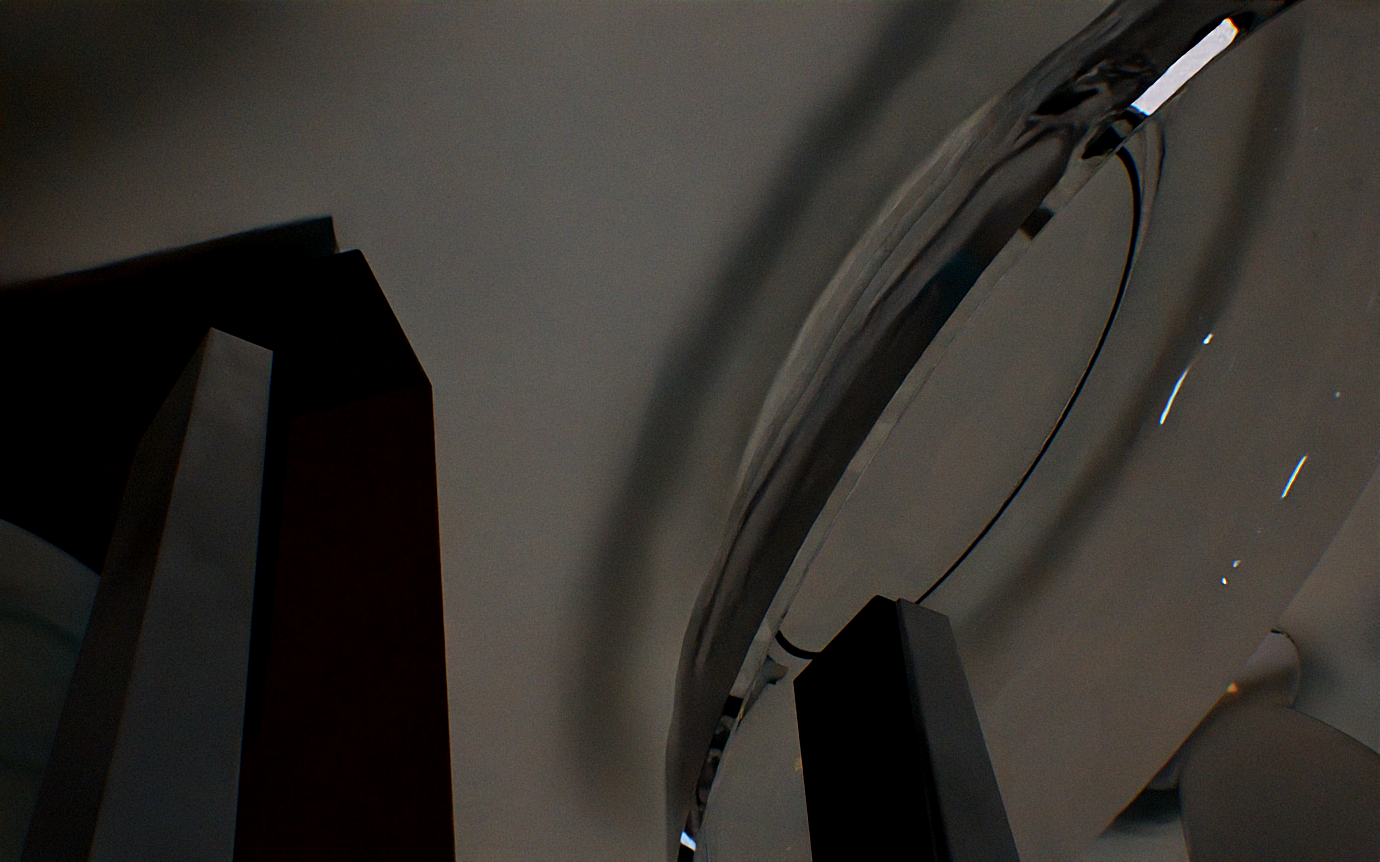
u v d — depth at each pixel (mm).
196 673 138
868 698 177
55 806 139
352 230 308
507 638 374
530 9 296
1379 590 472
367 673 309
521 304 328
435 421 337
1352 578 465
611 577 375
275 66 286
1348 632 478
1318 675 485
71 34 272
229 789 133
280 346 284
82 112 280
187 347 283
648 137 317
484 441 343
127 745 131
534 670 382
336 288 292
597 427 351
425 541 297
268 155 295
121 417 274
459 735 386
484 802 400
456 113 302
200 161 291
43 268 292
